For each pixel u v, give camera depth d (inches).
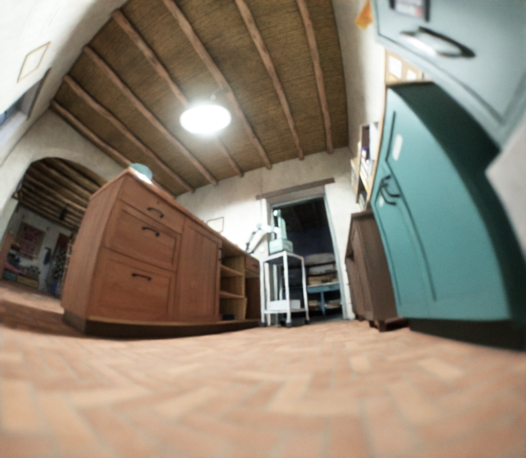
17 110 35.44
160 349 25.24
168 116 96.58
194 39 55.85
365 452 3.89
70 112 73.91
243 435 6.35
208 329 56.28
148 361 17.72
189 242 53.85
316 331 53.67
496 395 2.83
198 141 117.57
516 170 4.51
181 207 51.16
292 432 6.54
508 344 5.36
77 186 135.46
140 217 38.09
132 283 33.24
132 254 34.49
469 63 5.25
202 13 47.68
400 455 2.98
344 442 4.94
